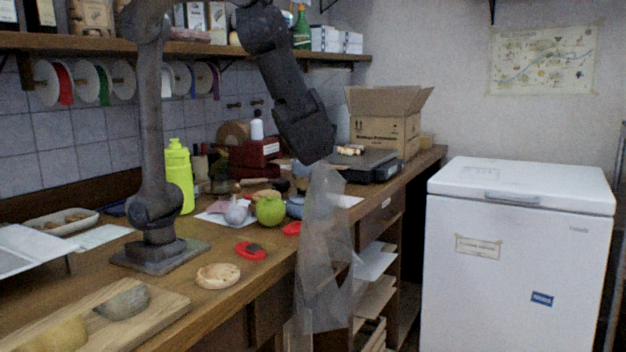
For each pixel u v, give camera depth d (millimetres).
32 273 800
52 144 1071
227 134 1489
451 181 1541
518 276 1476
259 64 687
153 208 791
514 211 1436
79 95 1020
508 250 1475
